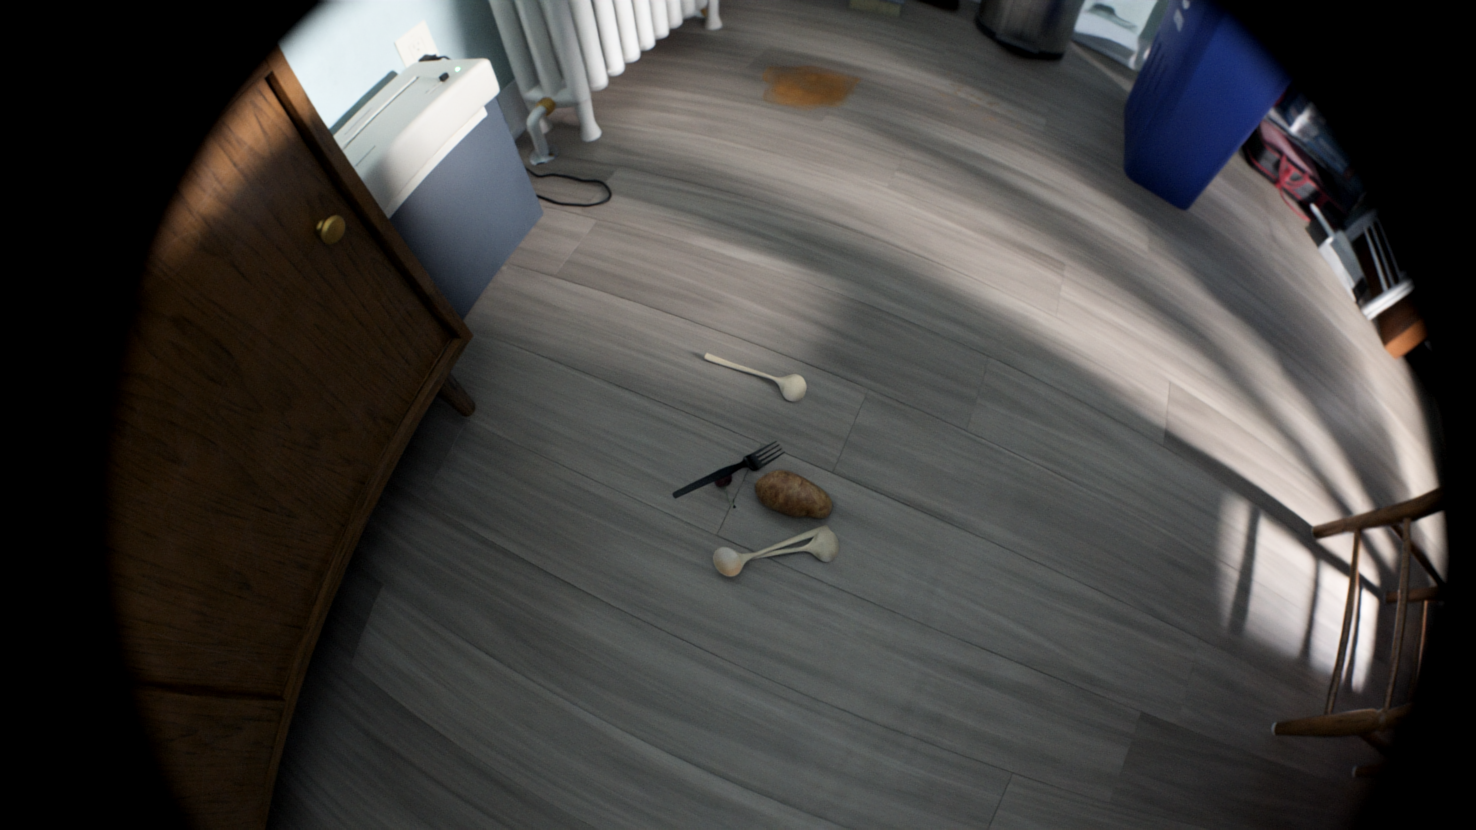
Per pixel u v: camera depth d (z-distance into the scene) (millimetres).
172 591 363
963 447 858
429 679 748
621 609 786
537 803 705
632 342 902
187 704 383
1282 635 770
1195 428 879
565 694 751
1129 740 731
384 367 614
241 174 289
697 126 1061
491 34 814
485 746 725
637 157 1032
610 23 855
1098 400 887
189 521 376
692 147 1039
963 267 956
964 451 856
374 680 743
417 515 818
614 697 752
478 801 701
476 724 733
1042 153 1070
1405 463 884
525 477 837
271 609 533
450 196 733
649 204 990
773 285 935
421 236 720
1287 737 714
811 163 1026
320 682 736
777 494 785
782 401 874
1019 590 798
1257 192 1122
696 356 895
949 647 775
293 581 565
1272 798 683
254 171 302
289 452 504
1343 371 948
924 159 1040
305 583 589
